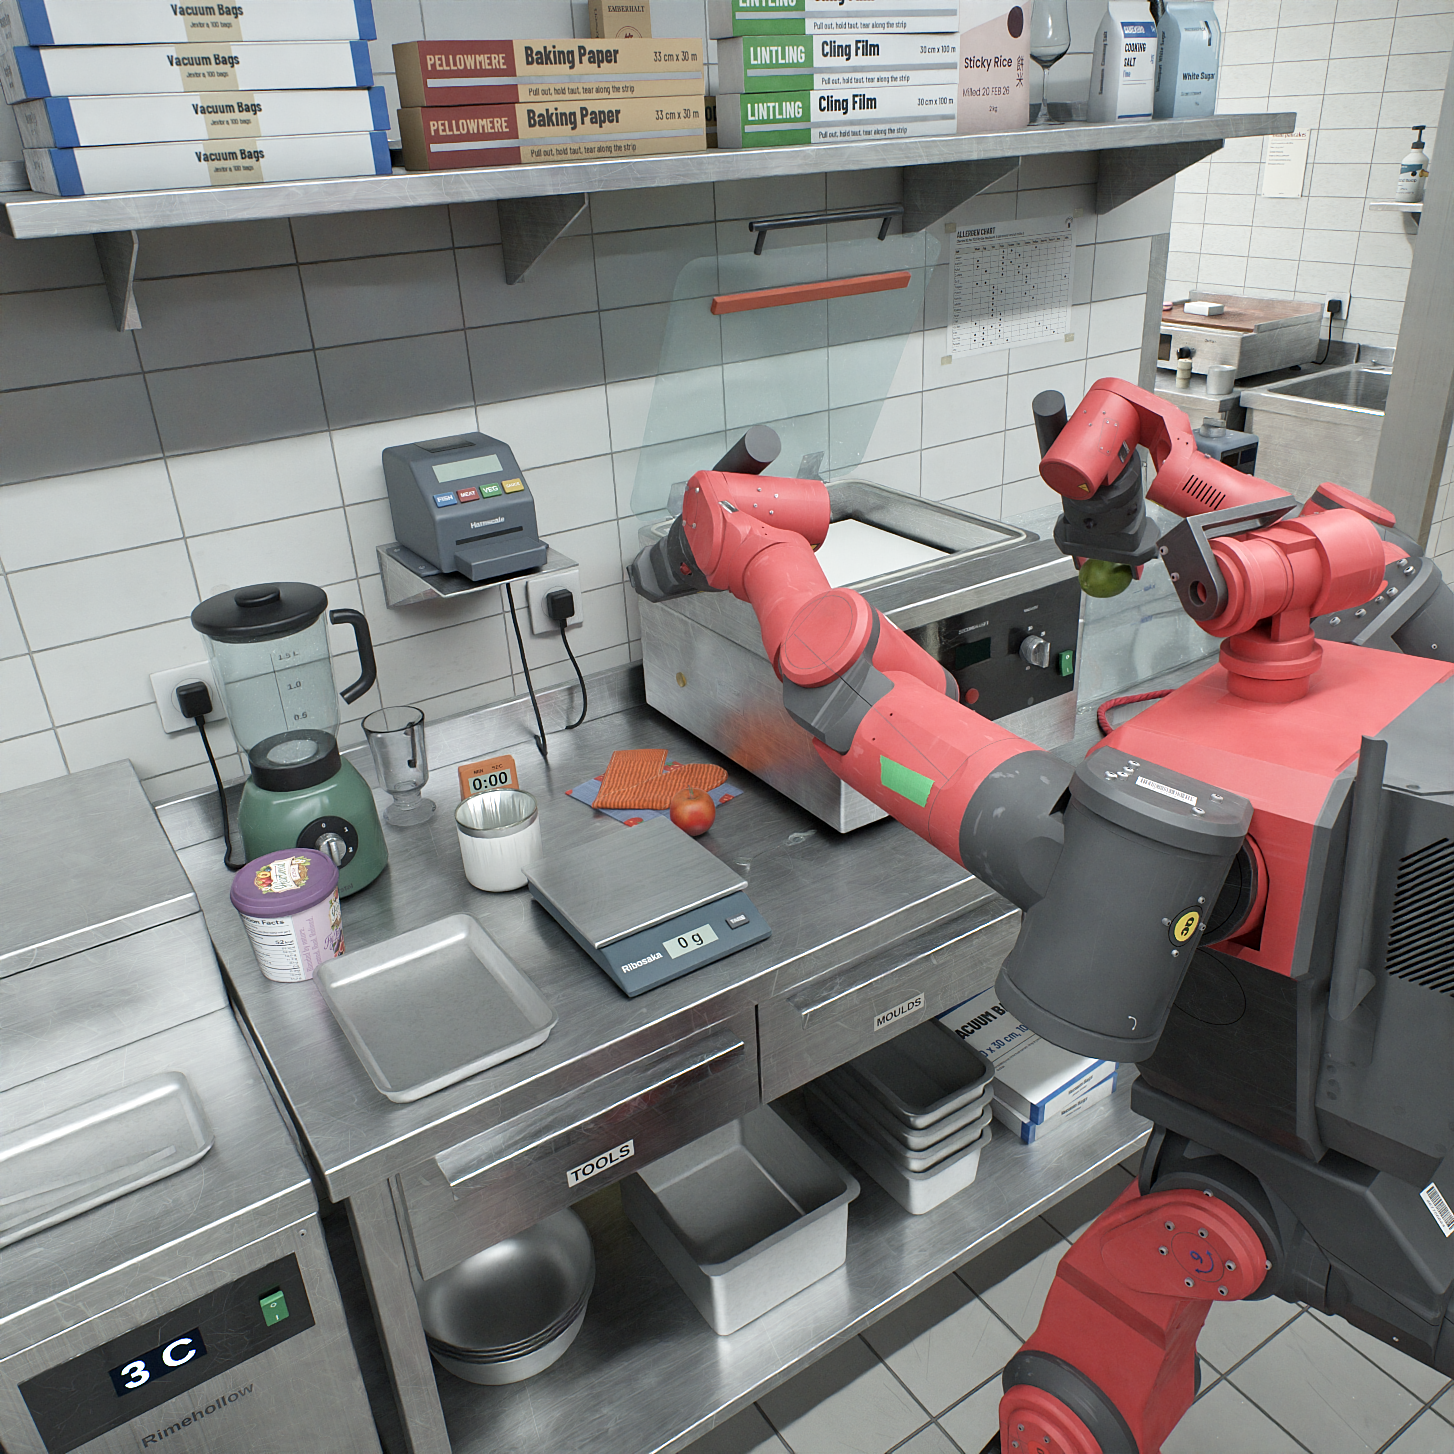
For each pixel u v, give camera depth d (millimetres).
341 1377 1227
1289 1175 884
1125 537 1417
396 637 1737
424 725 1789
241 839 1496
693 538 1083
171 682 1576
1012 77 1750
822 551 1847
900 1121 1847
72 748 1549
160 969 1285
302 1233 1137
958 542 1807
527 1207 1307
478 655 1818
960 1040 1937
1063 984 683
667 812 1669
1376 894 728
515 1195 1291
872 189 1915
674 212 1746
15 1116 1207
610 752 1839
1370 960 745
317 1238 1151
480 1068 1224
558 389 1742
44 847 1367
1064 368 2280
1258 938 773
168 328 1446
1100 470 1283
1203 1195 939
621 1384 1689
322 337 1544
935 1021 1980
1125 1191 1083
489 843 1480
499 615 1814
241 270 1467
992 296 2123
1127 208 2228
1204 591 795
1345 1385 1853
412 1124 1173
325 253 1512
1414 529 3206
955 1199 1946
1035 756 751
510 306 1662
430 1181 1221
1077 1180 1977
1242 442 2065
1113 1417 1121
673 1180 2001
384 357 1594
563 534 1826
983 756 760
